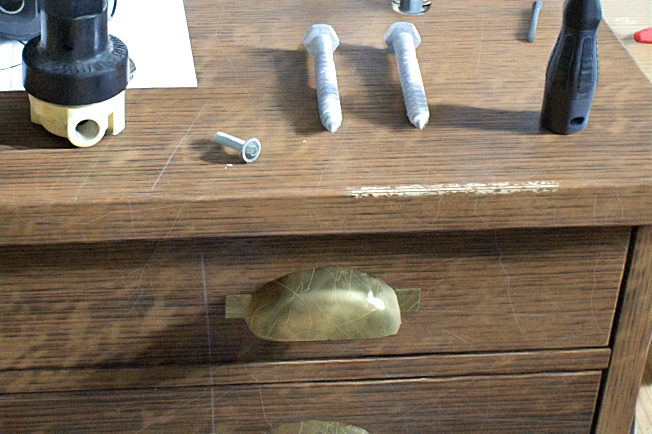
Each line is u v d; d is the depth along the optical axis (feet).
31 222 2.333
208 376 2.588
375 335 2.473
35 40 2.466
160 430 2.642
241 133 2.512
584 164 2.449
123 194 2.334
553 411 2.705
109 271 2.452
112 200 2.327
